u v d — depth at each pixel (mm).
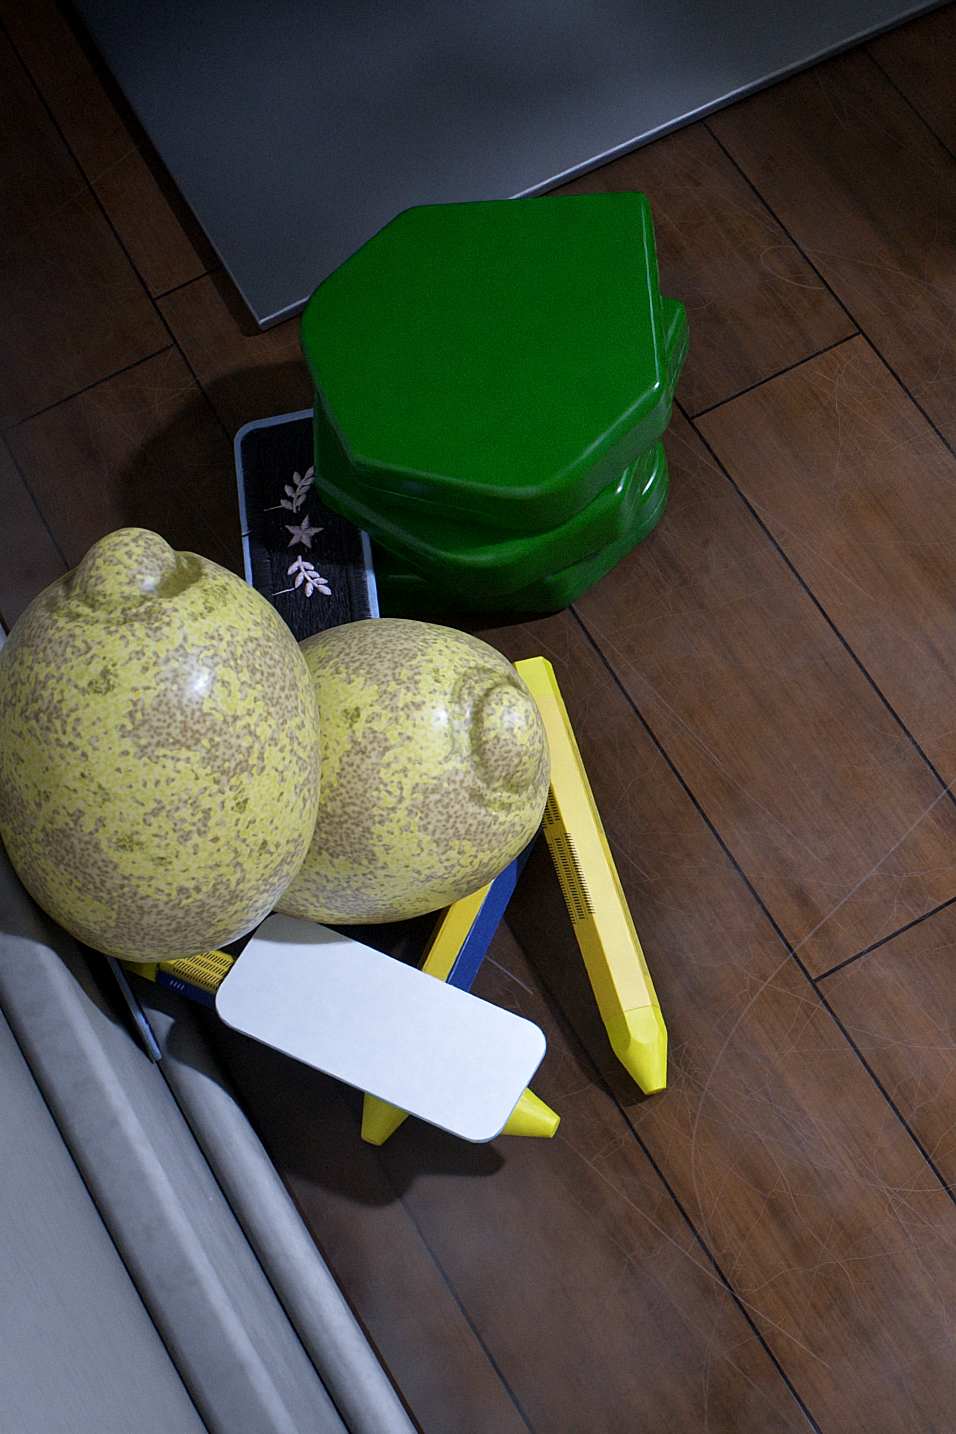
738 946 605
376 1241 568
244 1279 509
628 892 611
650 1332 559
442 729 545
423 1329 558
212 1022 592
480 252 626
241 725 488
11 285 696
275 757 495
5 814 495
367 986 568
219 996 560
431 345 612
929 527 662
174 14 740
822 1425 550
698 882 613
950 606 651
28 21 745
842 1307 563
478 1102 555
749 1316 561
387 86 726
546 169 711
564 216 632
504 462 596
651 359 611
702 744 630
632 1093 586
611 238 629
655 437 620
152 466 668
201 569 502
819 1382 554
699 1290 564
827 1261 568
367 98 723
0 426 673
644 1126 583
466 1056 562
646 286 622
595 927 587
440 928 592
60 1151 473
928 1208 574
